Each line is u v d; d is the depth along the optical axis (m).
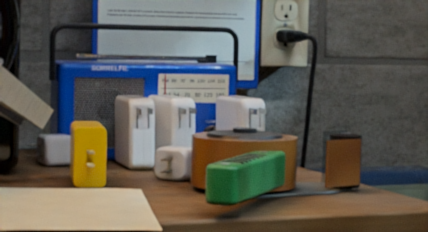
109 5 1.361
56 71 1.258
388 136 1.599
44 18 1.394
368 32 1.572
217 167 0.884
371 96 1.582
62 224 0.839
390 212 0.953
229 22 1.423
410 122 1.611
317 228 0.926
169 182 1.104
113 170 1.188
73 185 1.063
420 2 1.601
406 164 1.614
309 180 1.147
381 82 1.587
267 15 1.460
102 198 0.977
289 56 1.477
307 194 1.035
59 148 1.203
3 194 0.983
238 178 0.886
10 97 1.006
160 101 1.224
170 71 1.285
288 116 1.534
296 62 1.482
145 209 0.922
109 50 1.365
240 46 1.432
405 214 0.958
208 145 1.018
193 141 1.041
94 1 1.354
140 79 1.280
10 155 1.125
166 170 1.105
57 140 1.201
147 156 1.188
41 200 0.955
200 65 1.299
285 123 1.533
